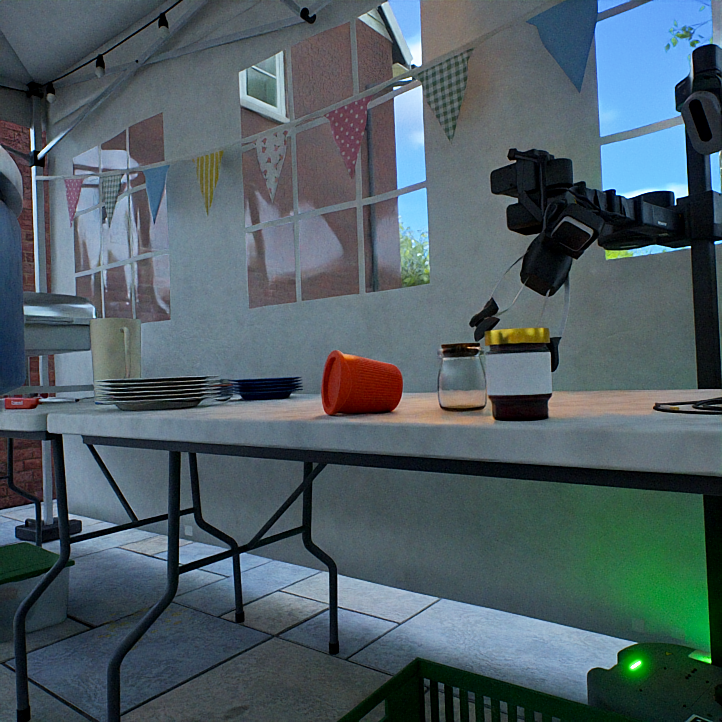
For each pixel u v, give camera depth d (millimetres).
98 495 3033
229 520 2424
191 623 2008
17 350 480
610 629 1522
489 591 1726
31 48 3005
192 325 2554
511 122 1652
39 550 2220
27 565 2037
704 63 1146
